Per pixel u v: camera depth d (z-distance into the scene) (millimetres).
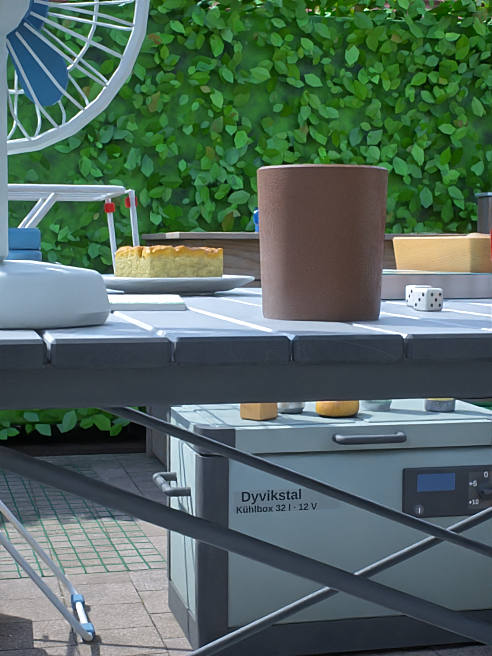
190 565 2240
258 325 677
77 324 652
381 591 676
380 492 2204
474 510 2244
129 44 664
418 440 2212
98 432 4734
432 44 4636
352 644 2209
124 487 3760
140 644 2277
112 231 2542
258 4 4654
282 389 643
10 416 4354
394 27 4584
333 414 2244
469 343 614
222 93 4456
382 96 4603
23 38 678
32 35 674
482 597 2266
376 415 2296
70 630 2358
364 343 601
